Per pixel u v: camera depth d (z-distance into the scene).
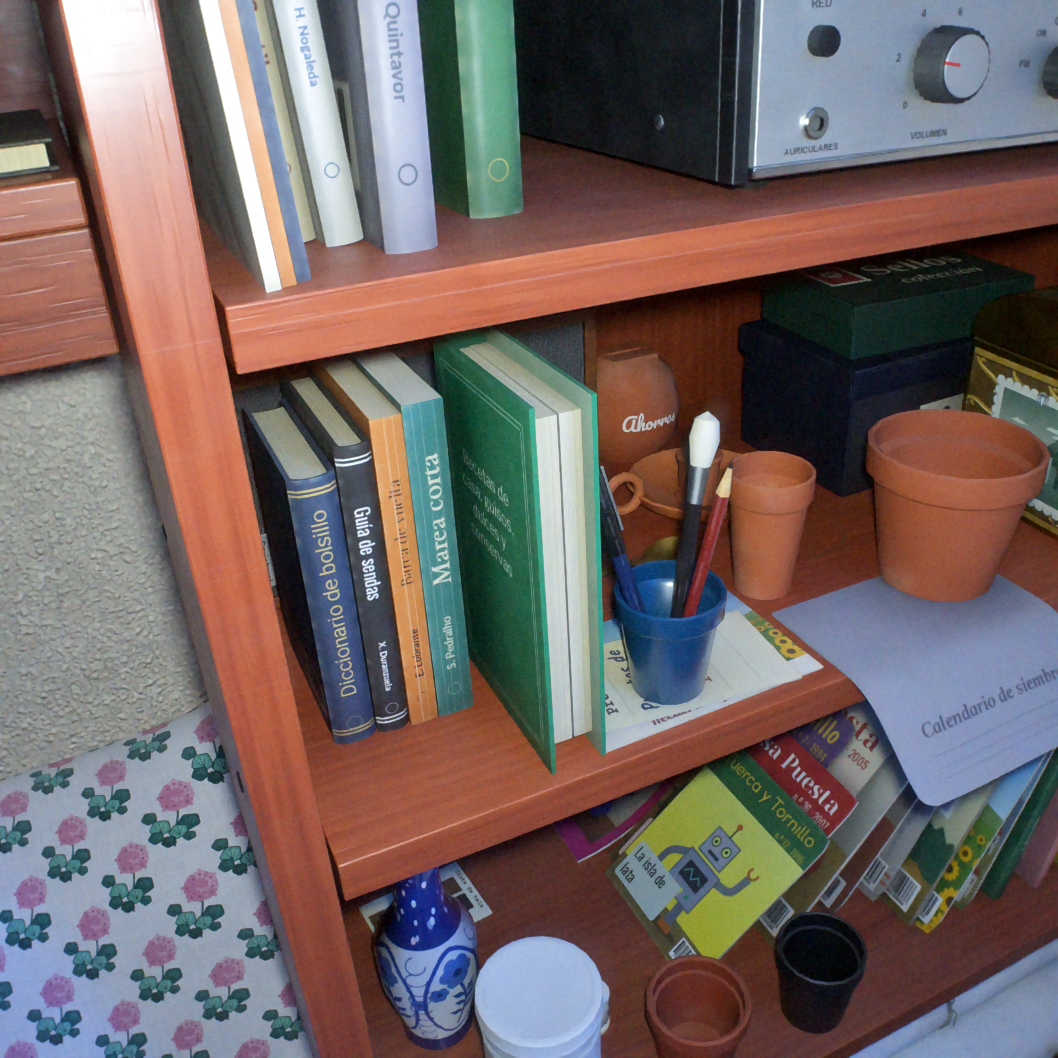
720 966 0.788
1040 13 0.463
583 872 0.970
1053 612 0.622
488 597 0.540
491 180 0.432
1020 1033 0.986
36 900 0.712
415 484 0.493
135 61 0.291
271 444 0.514
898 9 0.429
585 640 0.501
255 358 0.350
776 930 0.882
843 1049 0.799
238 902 0.753
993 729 0.571
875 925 0.896
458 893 0.953
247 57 0.321
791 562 0.640
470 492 0.521
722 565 0.690
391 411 0.477
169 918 0.736
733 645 0.606
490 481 0.487
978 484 0.574
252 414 0.551
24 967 0.696
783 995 0.810
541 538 0.449
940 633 0.606
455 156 0.438
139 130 0.300
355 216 0.404
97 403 0.728
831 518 0.740
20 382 0.698
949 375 0.765
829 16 0.416
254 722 0.411
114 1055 0.719
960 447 0.665
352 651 0.522
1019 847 0.886
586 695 0.518
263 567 0.382
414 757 0.536
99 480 0.753
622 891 0.939
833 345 0.747
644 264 0.401
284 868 0.452
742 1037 0.746
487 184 0.432
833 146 0.445
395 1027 0.831
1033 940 0.874
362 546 0.496
